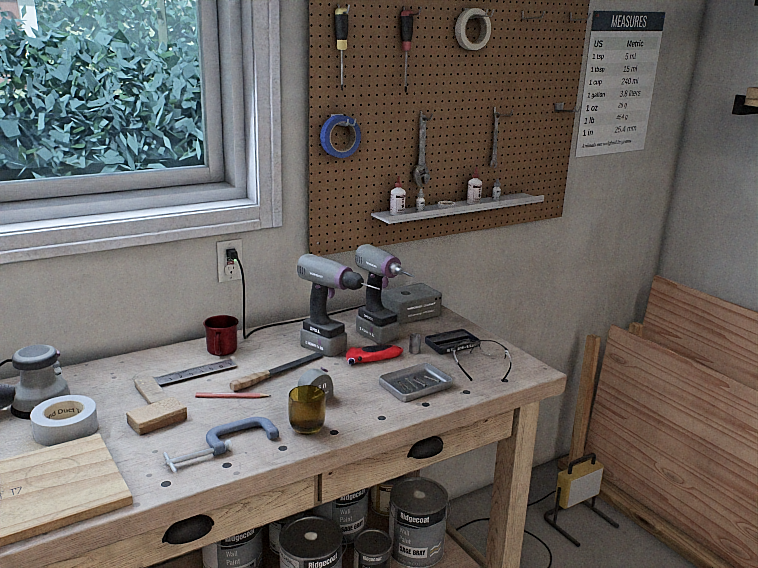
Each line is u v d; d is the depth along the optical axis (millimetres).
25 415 1553
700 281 2852
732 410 2381
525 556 2495
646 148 2730
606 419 2827
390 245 2229
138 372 1765
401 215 2062
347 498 2109
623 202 2759
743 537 2390
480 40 2097
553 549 2533
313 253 2061
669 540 2559
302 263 1850
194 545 1442
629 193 2761
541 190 2470
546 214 2520
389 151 2089
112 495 1295
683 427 2542
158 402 1580
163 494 1332
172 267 1874
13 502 1269
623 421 2759
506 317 2613
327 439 1518
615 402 2783
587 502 2760
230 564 1959
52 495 1290
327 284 1816
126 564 1372
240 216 1918
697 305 2710
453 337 1978
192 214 1846
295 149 1954
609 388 2801
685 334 2764
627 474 2766
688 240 2868
